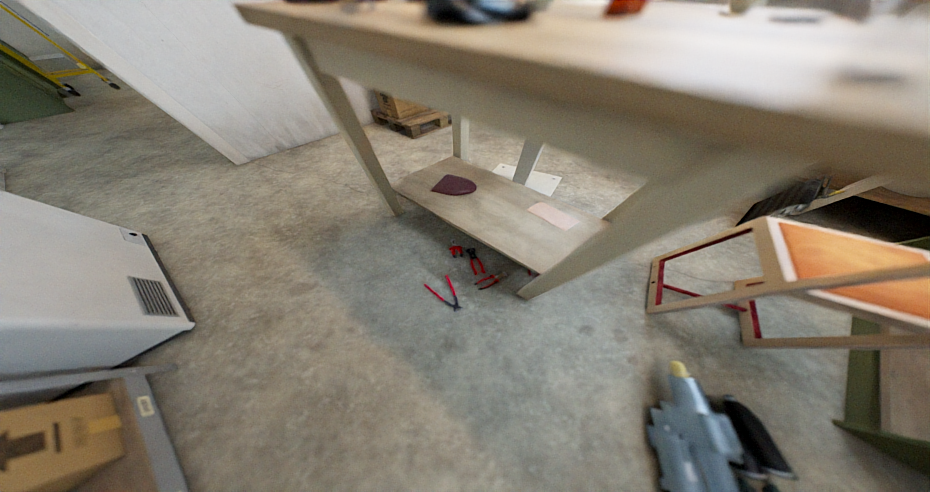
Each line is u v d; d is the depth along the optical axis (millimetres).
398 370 762
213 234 1138
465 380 744
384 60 387
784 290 520
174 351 796
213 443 645
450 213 948
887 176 133
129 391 618
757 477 557
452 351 799
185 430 662
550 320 870
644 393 723
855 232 1162
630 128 241
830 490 591
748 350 805
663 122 177
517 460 625
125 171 1476
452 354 793
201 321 863
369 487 592
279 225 1179
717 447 530
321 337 828
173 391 722
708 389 731
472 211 956
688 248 873
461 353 795
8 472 414
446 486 593
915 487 595
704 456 563
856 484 598
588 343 818
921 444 547
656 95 167
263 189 1365
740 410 648
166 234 1137
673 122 173
